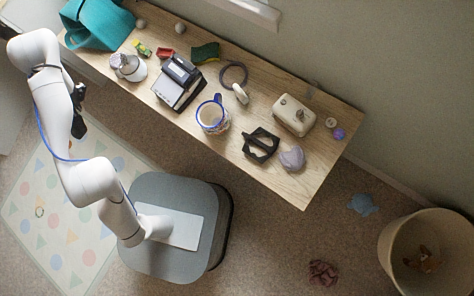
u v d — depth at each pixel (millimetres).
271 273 1347
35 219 1684
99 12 999
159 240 1183
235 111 929
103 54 1110
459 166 765
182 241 1163
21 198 1748
